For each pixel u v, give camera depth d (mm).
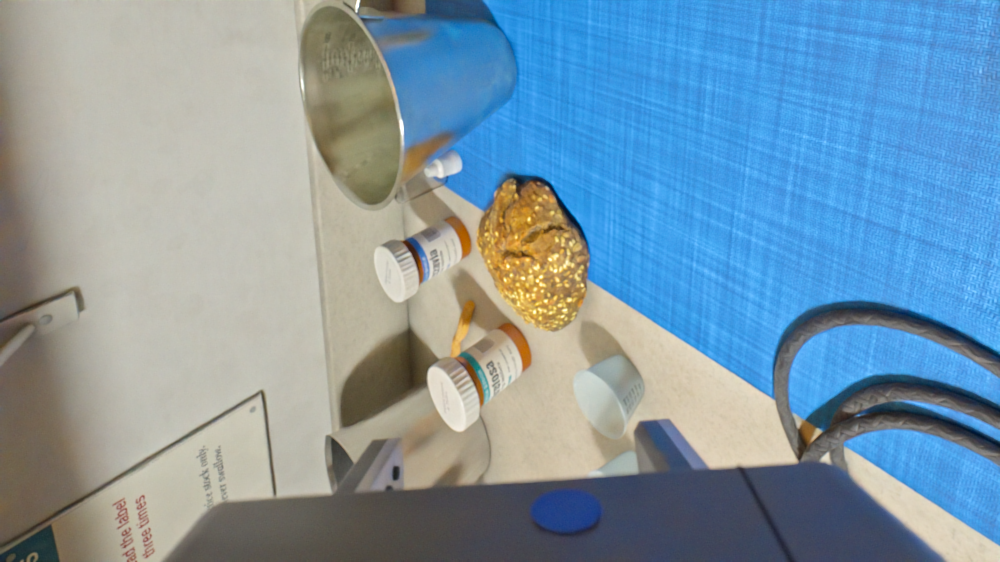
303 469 626
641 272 389
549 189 438
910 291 267
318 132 450
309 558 69
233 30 503
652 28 352
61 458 464
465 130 413
